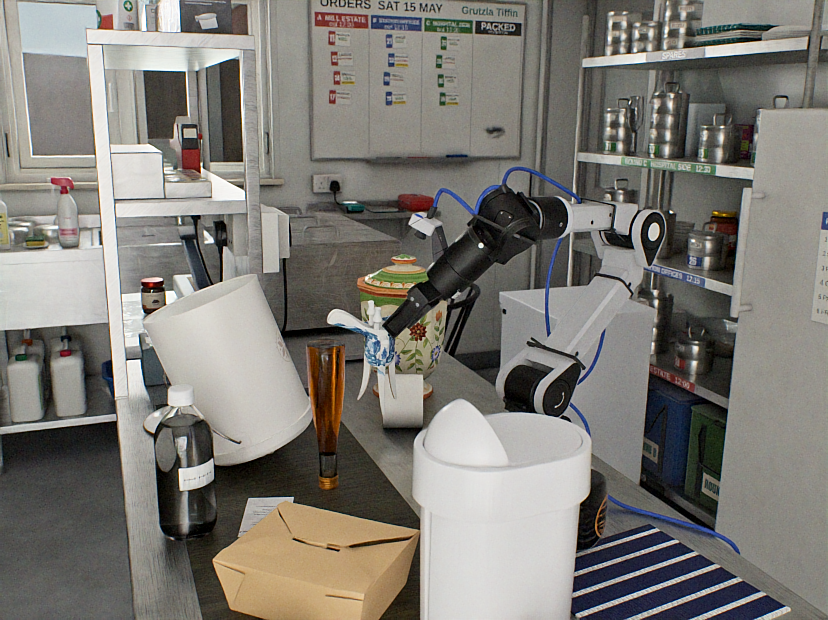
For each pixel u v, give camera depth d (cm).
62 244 319.2
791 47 222.9
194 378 113.8
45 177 365.0
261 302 118.2
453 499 70.6
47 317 316.1
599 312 116.8
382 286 143.8
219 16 146.3
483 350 463.7
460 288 108.2
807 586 206.2
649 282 363.5
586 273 452.4
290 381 119.8
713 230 277.5
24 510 295.9
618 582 92.3
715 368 286.6
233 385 113.9
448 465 70.6
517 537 72.7
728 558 98.1
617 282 118.6
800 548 207.4
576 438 76.7
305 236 201.4
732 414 226.7
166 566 95.1
